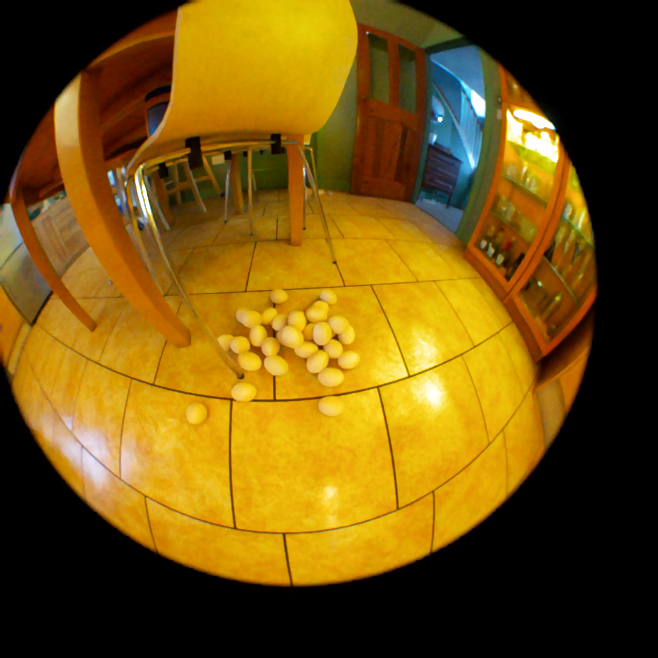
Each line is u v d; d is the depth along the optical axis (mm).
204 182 1428
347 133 1174
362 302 496
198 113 106
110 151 332
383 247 735
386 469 167
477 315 415
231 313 471
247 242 763
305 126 263
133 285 215
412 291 524
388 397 289
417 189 1387
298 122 236
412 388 293
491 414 154
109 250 157
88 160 64
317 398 307
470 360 302
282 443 235
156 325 294
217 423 255
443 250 757
